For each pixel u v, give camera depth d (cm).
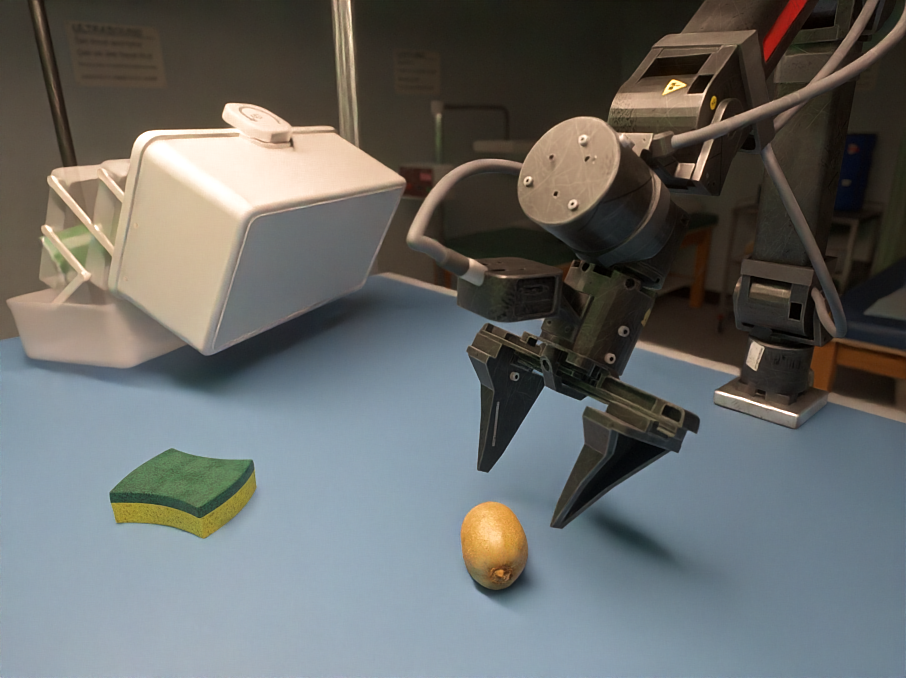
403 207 319.9
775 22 39.8
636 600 38.9
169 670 34.3
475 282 32.6
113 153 222.2
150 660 35.0
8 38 194.5
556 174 33.1
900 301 202.3
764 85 38.1
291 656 35.1
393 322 93.2
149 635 36.7
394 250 322.4
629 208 32.6
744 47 36.2
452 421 62.3
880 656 34.7
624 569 41.6
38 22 78.2
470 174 34.2
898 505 48.1
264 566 42.3
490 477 52.5
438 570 41.7
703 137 33.4
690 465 54.0
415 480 52.2
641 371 74.1
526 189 34.3
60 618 38.0
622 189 31.5
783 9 39.9
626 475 36.5
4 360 79.9
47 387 71.5
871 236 343.7
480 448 42.6
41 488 51.7
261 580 41.0
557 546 43.9
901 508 47.7
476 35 327.2
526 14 349.1
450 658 34.9
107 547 44.4
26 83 200.2
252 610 38.5
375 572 41.6
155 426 62.0
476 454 56.1
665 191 34.4
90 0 206.9
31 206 208.8
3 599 39.6
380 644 35.9
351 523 46.7
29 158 205.4
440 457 55.7
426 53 307.0
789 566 41.7
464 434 59.7
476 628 36.9
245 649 35.6
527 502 49.0
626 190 31.8
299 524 46.7
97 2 208.4
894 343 179.4
